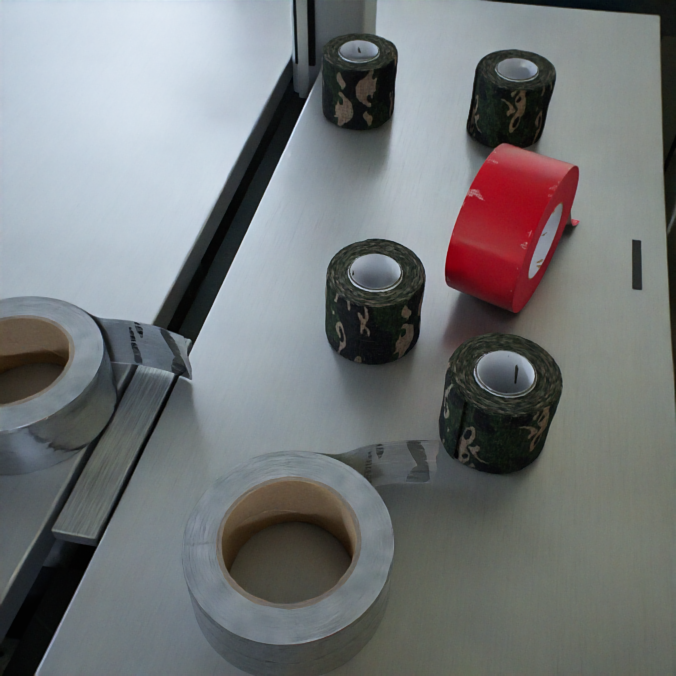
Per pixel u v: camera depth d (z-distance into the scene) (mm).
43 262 547
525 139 633
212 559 363
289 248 560
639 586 399
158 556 406
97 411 445
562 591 397
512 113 614
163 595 393
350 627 346
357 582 357
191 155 630
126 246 559
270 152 686
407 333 480
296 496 401
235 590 354
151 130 651
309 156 632
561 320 517
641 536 417
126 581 398
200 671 370
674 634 385
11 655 430
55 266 545
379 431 458
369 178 614
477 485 435
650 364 493
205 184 606
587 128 658
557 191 464
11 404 420
